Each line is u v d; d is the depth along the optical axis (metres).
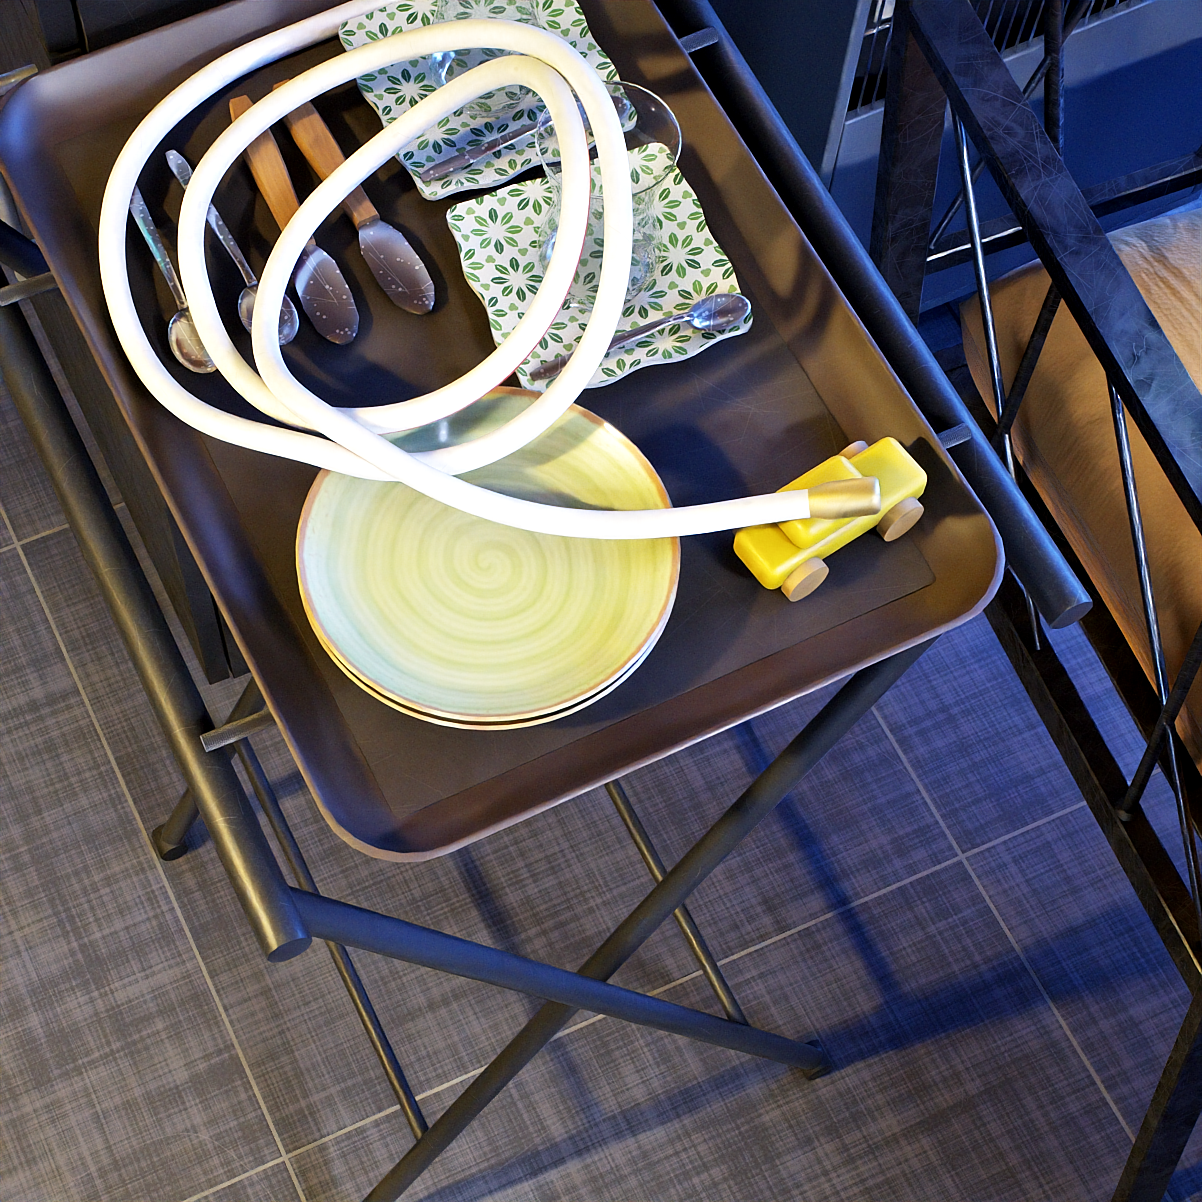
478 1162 1.689
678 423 1.020
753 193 1.059
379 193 1.071
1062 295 1.260
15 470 1.937
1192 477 1.198
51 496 1.926
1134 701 1.474
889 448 0.983
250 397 1.002
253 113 1.061
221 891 1.779
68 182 1.074
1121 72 1.743
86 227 1.064
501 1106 1.707
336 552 0.970
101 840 1.796
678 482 1.007
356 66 1.052
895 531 0.986
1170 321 1.397
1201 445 1.206
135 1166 1.688
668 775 1.820
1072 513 1.458
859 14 1.531
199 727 0.971
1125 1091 1.714
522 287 1.040
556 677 0.947
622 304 0.946
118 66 1.089
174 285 1.034
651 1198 1.679
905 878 1.784
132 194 1.065
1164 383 1.222
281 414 0.991
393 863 1.789
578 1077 1.717
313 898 0.971
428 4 1.104
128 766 1.823
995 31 1.625
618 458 0.983
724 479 1.008
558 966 1.753
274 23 1.106
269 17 1.104
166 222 1.064
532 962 1.198
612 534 0.960
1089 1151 1.695
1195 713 1.388
